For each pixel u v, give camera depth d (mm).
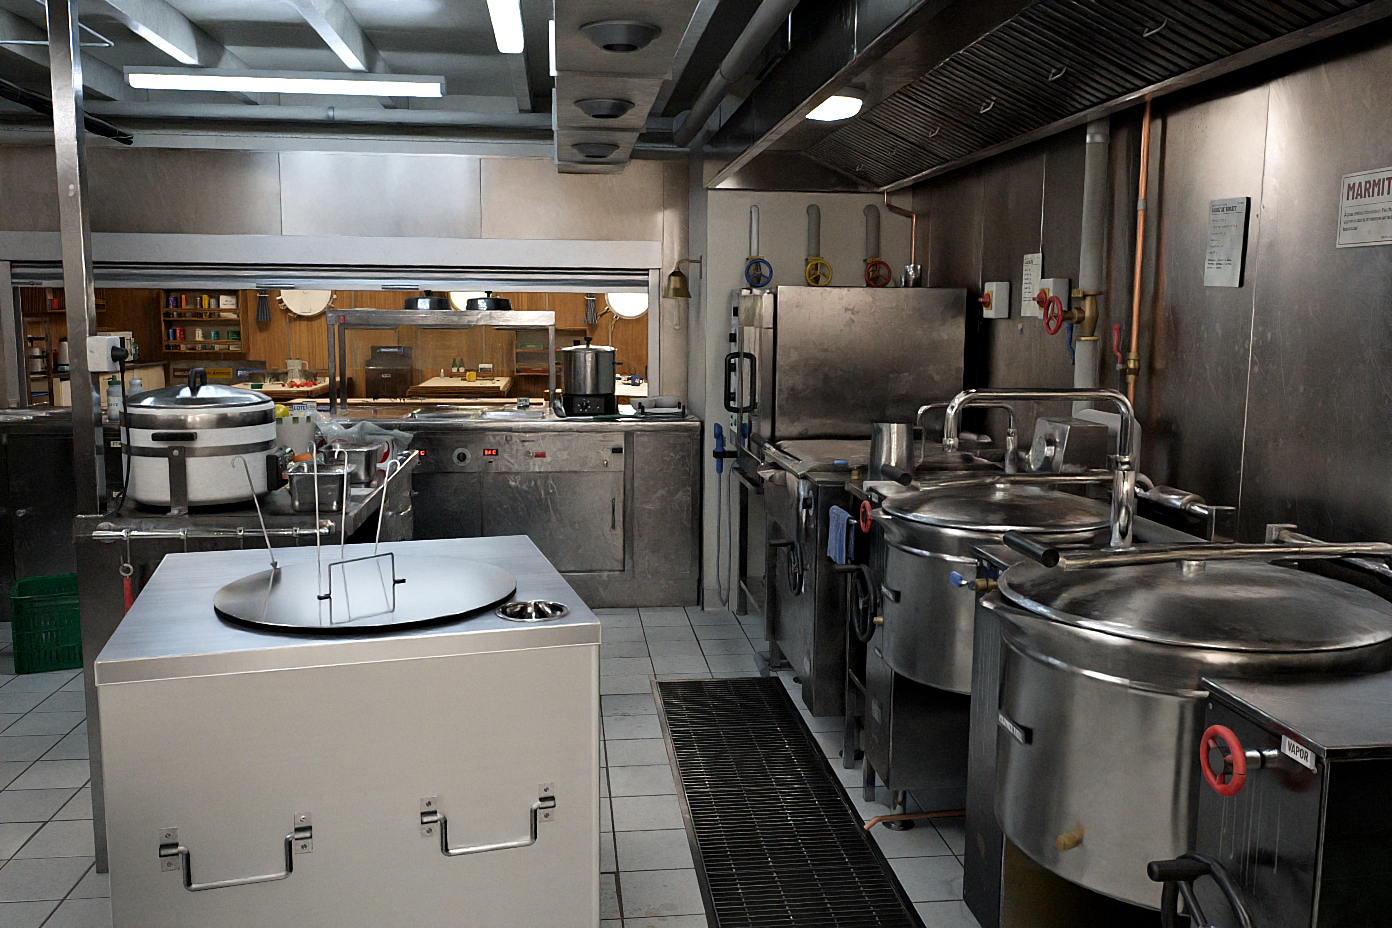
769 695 4154
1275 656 1545
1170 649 1578
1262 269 2595
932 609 2462
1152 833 1615
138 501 2827
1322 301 2391
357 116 5083
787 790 3333
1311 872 1289
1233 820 1439
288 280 5604
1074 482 2619
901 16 2081
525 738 1869
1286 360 2512
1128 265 3208
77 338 2661
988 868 2271
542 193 5679
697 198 5428
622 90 3499
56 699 4045
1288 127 2498
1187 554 1805
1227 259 2720
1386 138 2204
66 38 2575
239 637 1777
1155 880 1383
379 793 1806
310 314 10449
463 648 1816
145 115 5128
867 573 2969
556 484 5214
